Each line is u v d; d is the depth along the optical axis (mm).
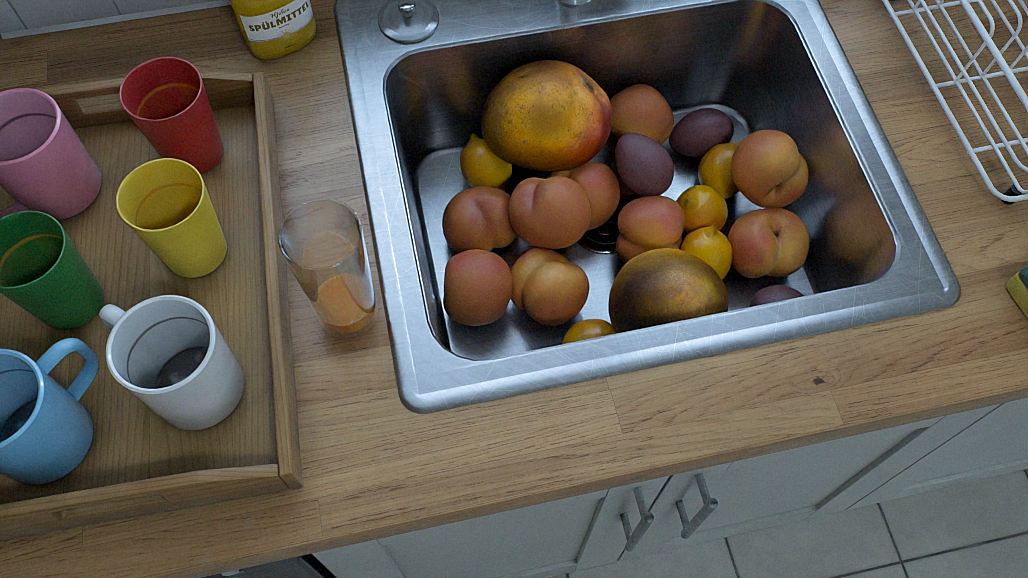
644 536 1303
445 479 759
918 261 857
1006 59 974
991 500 1673
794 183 988
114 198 872
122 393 782
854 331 826
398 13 982
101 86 867
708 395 796
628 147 984
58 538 734
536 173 1105
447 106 1054
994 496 1676
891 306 833
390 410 787
